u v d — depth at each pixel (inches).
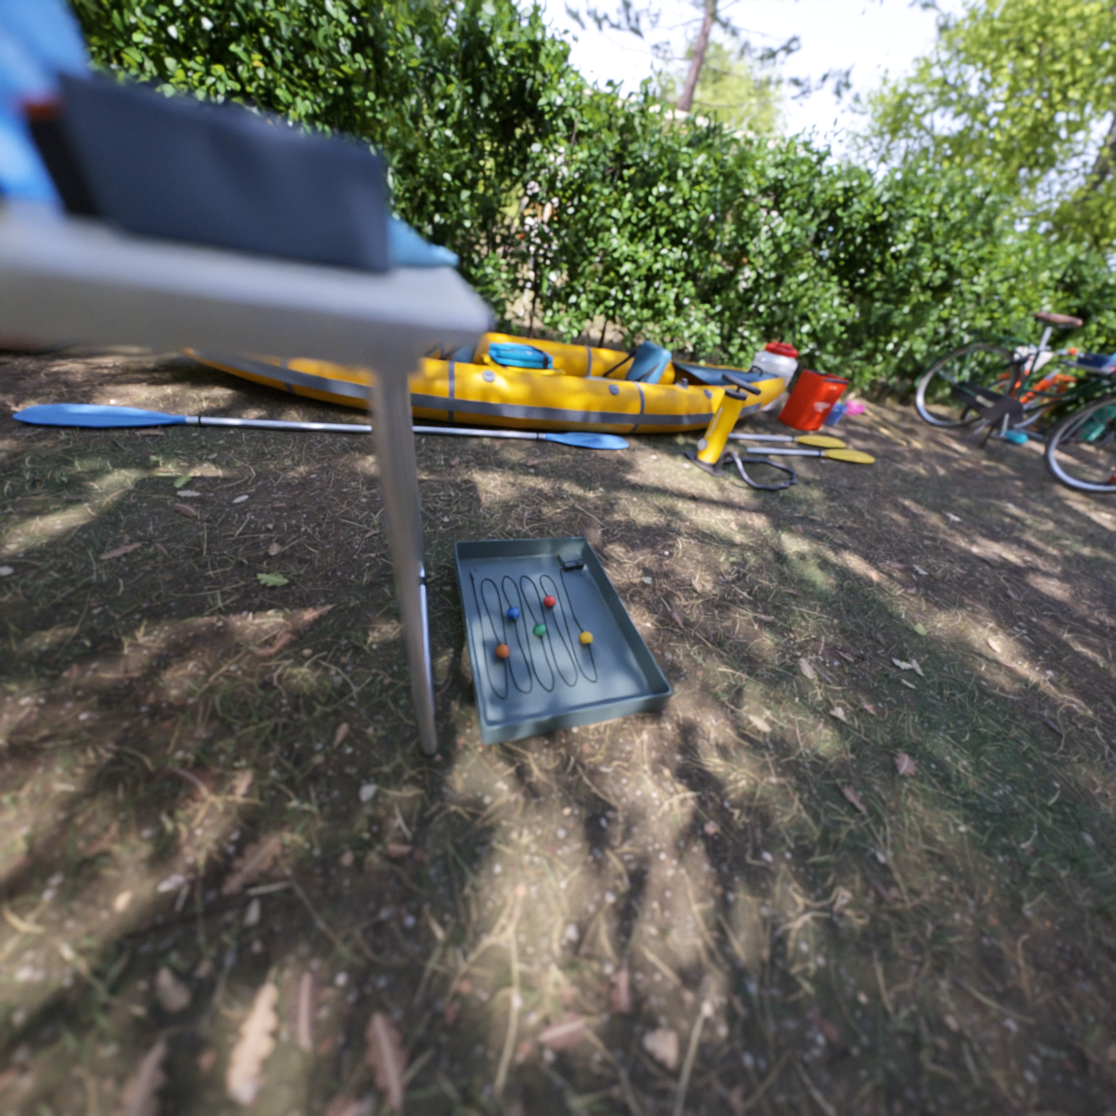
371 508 48.46
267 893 20.75
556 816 25.88
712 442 73.89
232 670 29.68
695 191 99.05
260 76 70.65
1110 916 26.72
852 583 54.33
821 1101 18.51
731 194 105.05
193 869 20.95
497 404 68.46
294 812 23.50
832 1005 21.19
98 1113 15.23
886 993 21.95
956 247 129.94
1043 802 33.01
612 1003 19.84
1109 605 62.34
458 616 37.59
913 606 52.57
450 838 23.96
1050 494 106.80
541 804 26.27
